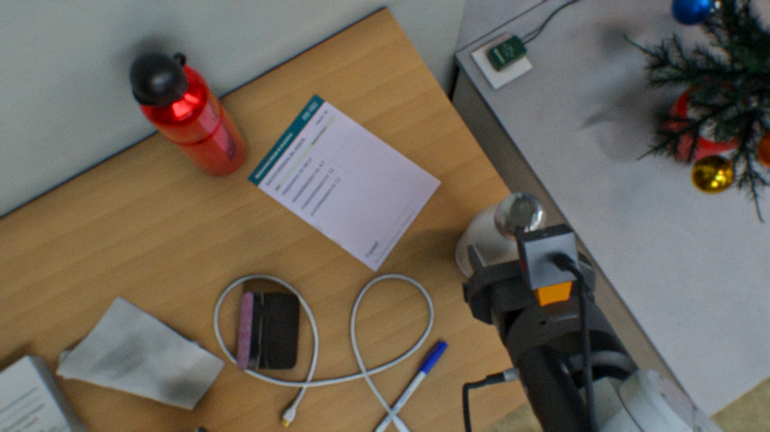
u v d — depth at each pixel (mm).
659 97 1214
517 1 1250
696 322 1130
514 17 1245
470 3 1249
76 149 806
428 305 824
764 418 1532
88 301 822
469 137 870
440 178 858
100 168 857
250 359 753
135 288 825
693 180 961
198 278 828
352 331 812
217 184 854
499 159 1332
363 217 845
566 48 1232
